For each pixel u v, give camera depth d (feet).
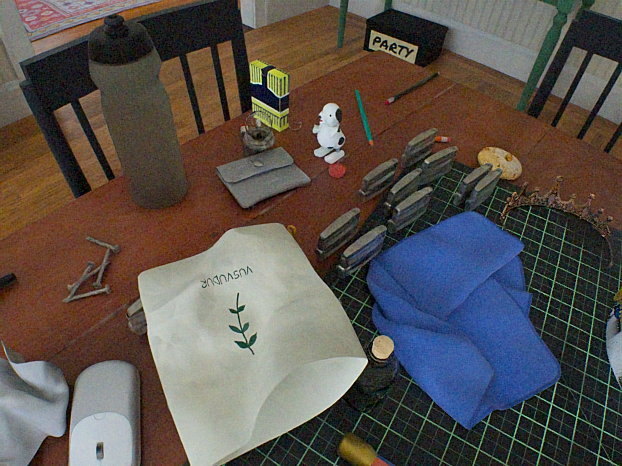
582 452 1.087
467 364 1.212
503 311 1.364
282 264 1.307
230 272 1.261
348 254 1.378
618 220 1.761
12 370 1.107
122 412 1.068
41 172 5.434
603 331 1.360
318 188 1.805
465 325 1.342
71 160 1.967
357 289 1.444
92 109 6.527
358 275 1.485
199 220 1.645
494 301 1.391
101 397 1.088
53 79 1.741
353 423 1.134
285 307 1.171
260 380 1.005
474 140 2.117
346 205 1.740
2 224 4.766
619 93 6.760
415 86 2.441
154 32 2.036
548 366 1.263
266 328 1.137
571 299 1.448
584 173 1.982
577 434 1.122
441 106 2.333
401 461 1.069
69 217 1.626
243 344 1.148
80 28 8.809
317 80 2.467
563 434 1.122
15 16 5.422
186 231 1.603
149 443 1.078
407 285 1.435
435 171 1.809
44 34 8.512
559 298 1.449
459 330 1.276
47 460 1.026
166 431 1.103
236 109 6.649
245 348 1.141
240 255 1.300
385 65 2.652
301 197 1.761
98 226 1.600
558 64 2.755
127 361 1.234
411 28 7.738
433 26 7.888
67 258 1.486
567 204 1.815
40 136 5.993
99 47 1.178
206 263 1.280
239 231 1.390
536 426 1.138
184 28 2.138
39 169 5.475
